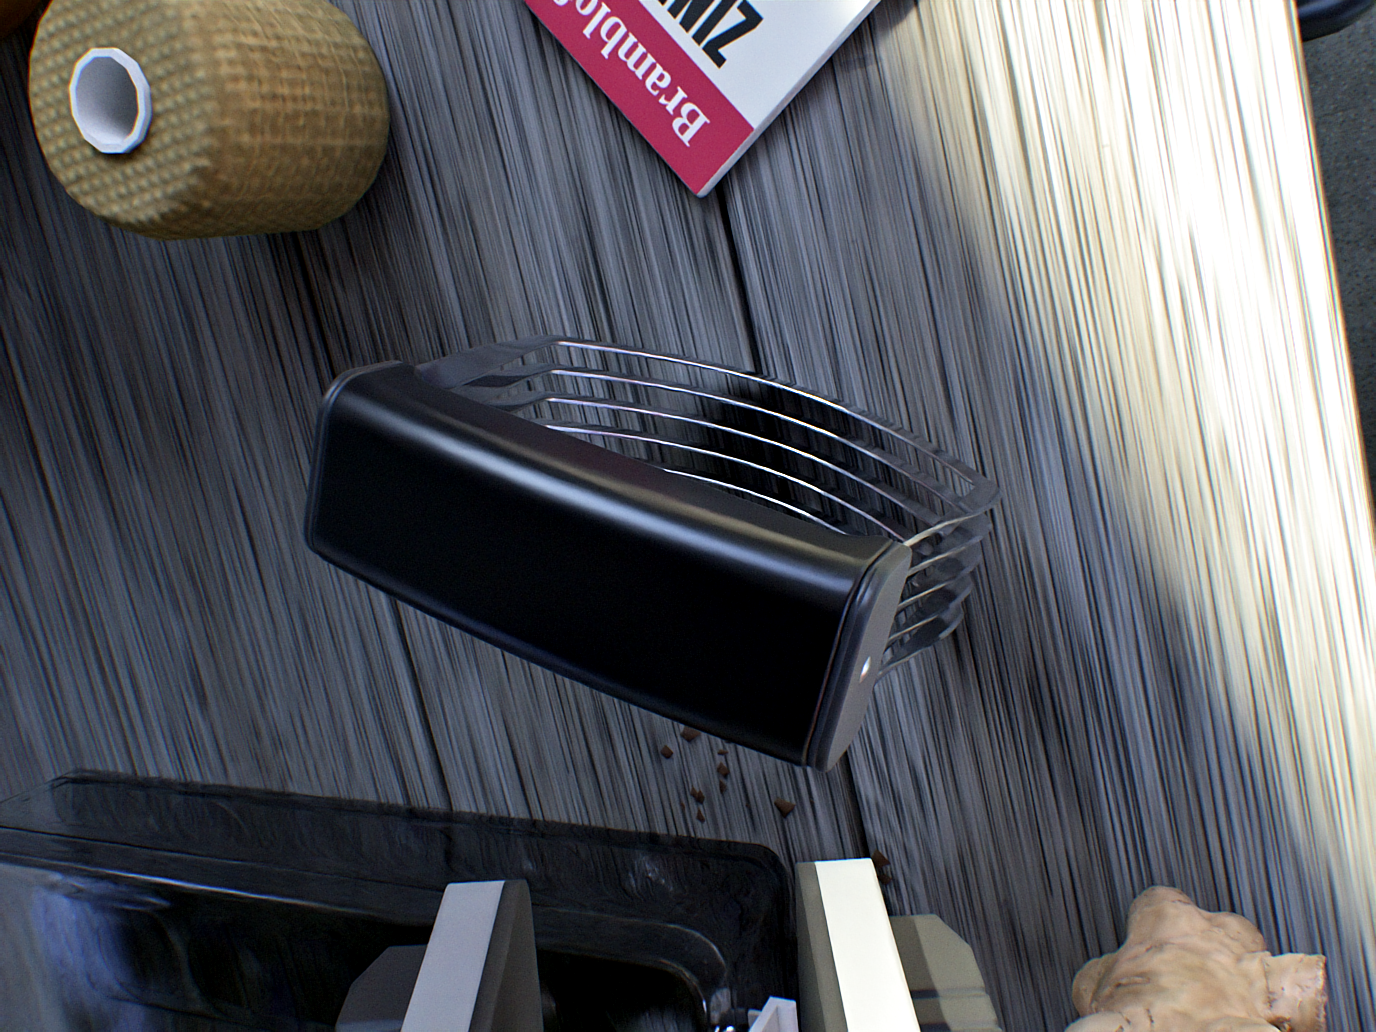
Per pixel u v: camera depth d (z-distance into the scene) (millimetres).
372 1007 103
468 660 400
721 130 322
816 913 106
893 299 320
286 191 334
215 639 442
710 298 339
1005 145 301
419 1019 95
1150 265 294
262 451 414
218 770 456
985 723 335
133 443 436
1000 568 324
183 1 302
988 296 310
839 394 331
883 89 309
